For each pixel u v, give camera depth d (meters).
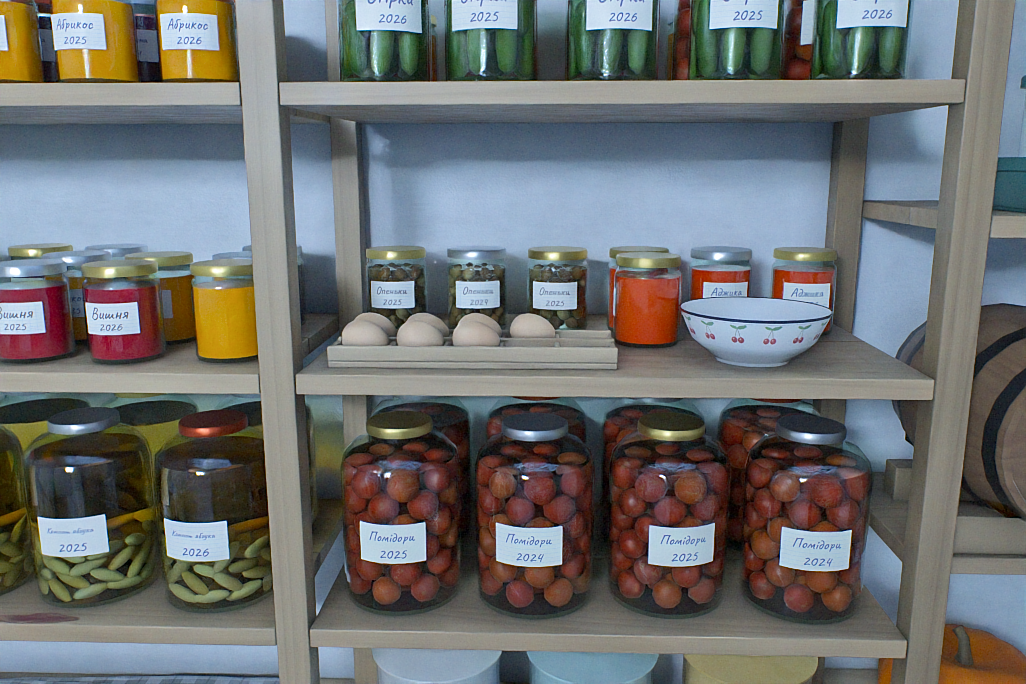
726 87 0.886
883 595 1.447
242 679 1.479
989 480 1.042
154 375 0.974
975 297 0.921
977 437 1.047
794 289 1.158
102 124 1.331
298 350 0.985
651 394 0.957
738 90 0.887
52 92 0.912
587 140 1.309
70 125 1.333
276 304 0.951
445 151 1.320
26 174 1.351
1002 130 1.284
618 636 1.021
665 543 1.030
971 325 0.927
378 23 0.916
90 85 0.909
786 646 1.015
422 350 0.990
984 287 1.334
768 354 0.974
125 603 1.096
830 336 1.180
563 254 1.156
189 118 1.158
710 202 1.322
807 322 0.954
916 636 1.005
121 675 1.519
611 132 1.305
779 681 1.198
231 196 1.347
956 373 0.939
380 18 0.915
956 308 0.924
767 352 0.971
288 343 0.959
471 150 1.319
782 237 1.329
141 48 1.039
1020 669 1.229
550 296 1.167
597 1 0.908
